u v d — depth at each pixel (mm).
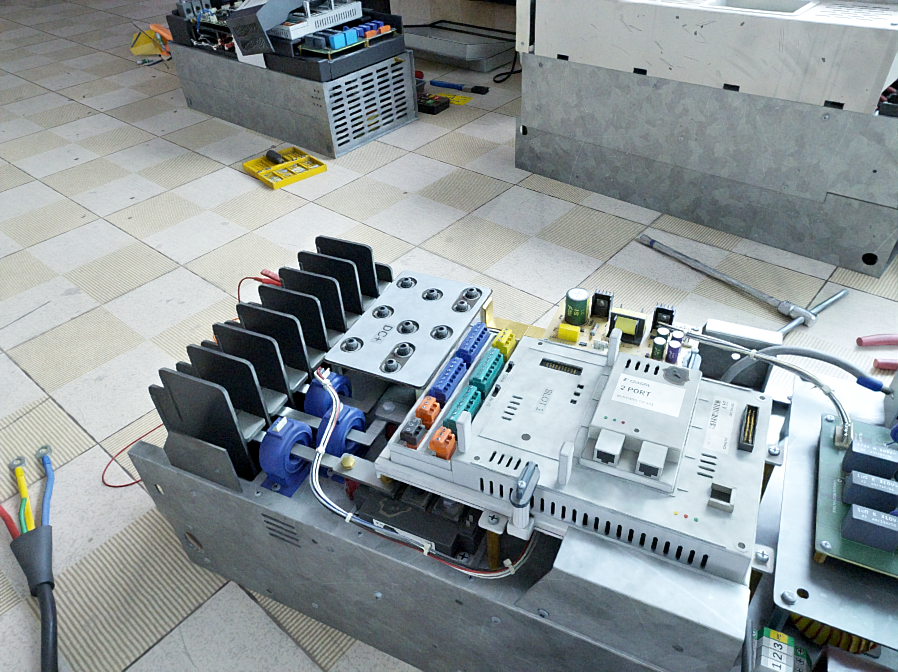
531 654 484
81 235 1305
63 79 2115
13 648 654
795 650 398
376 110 1596
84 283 1167
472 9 2308
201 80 1736
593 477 441
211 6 1757
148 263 1208
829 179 1014
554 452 459
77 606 683
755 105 1033
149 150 1628
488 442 470
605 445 434
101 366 984
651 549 425
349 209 1331
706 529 406
